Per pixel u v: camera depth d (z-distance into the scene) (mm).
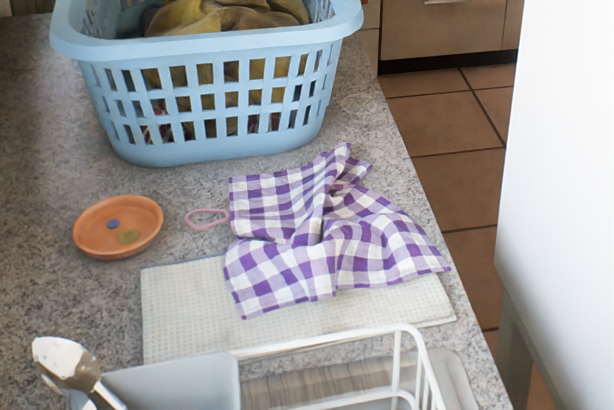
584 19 884
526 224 1091
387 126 1231
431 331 904
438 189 2482
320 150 1174
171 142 1107
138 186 1095
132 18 1447
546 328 1059
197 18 1222
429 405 828
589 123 894
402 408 820
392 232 997
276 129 1158
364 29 2852
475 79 3038
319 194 1014
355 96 1299
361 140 1198
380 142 1195
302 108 1125
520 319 1160
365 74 1357
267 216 1029
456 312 927
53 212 1049
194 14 1223
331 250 923
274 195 1084
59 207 1057
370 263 976
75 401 657
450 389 840
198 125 1097
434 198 2446
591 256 919
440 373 856
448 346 888
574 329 979
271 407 816
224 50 1011
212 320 901
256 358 862
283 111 1114
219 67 1050
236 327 893
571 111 933
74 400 656
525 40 1042
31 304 923
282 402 821
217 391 733
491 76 3060
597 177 887
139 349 874
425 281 954
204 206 1064
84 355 702
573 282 969
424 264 970
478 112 2849
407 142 2682
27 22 1473
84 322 902
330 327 893
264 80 1077
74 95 1277
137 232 1007
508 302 1229
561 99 955
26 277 956
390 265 972
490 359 876
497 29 2983
